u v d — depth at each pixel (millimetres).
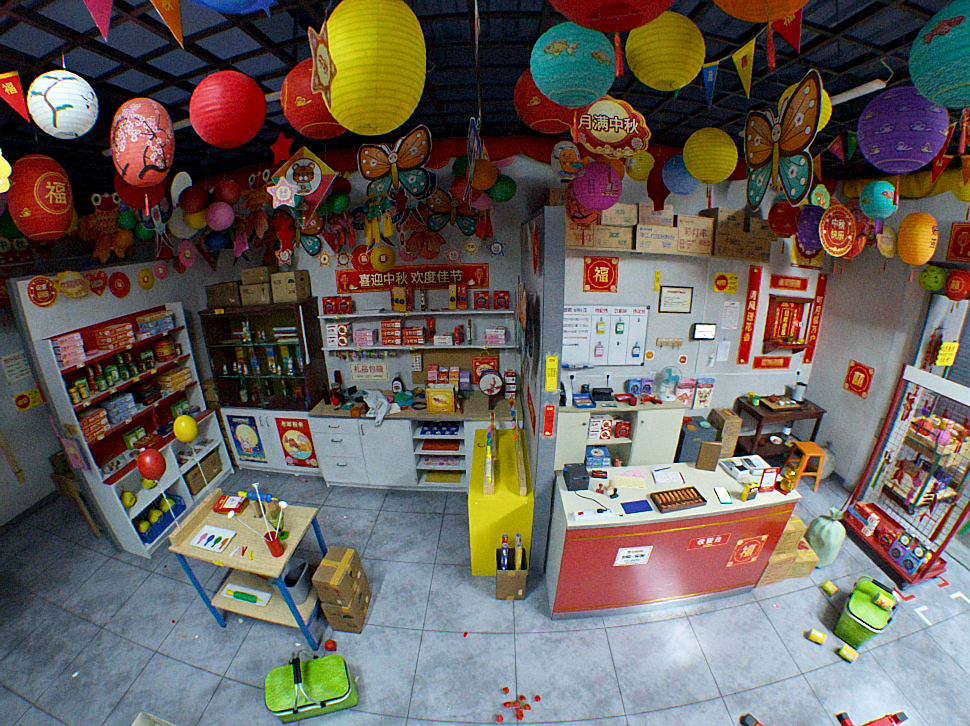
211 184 3021
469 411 3240
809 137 851
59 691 1104
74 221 1691
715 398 3638
